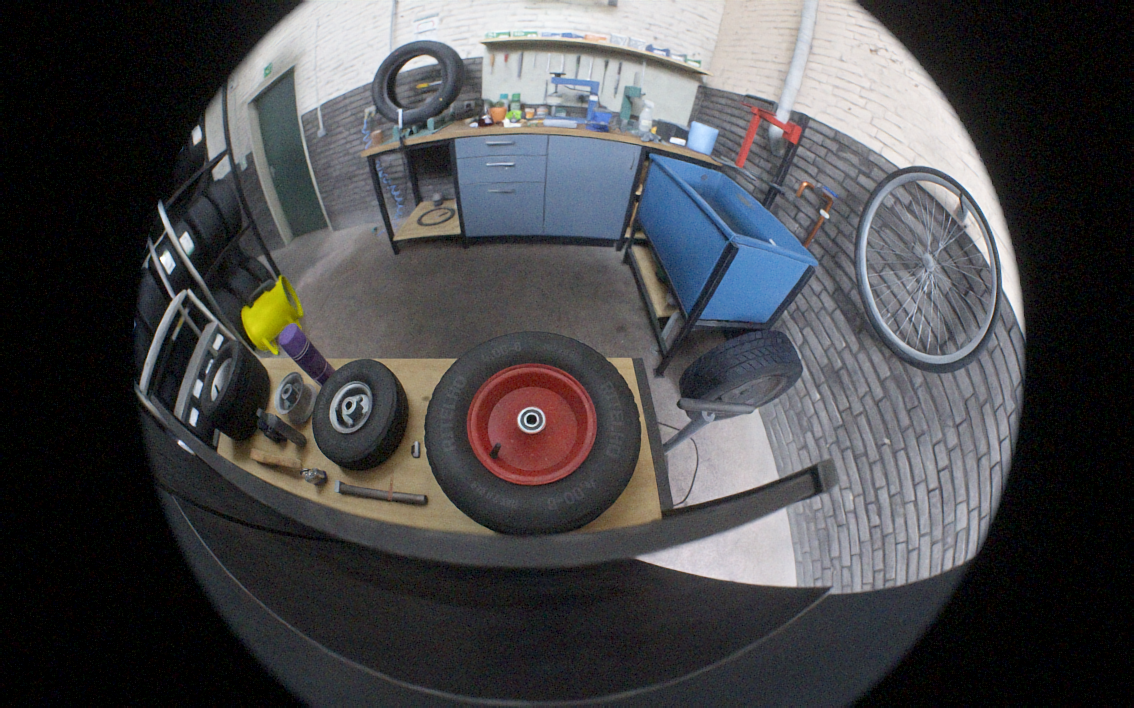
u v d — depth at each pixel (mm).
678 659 96
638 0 726
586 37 972
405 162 1684
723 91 1175
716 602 181
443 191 2014
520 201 1609
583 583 375
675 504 1024
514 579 415
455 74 918
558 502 377
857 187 564
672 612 188
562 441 480
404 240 1695
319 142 1159
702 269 954
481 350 518
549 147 1323
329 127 1096
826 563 632
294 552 184
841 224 712
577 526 377
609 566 512
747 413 630
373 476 426
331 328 1312
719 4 600
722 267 827
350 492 379
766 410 1284
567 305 1626
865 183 515
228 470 82
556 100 1491
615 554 133
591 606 249
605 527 447
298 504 105
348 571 229
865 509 545
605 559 131
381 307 1458
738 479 1110
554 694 70
